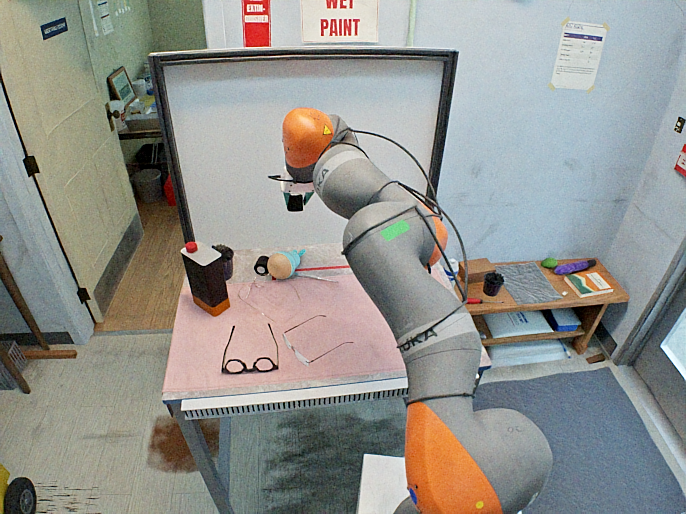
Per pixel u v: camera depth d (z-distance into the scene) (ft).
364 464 3.325
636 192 6.771
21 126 5.495
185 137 4.023
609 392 6.927
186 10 13.194
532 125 5.897
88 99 7.320
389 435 6.355
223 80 3.758
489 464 1.877
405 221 2.439
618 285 6.978
